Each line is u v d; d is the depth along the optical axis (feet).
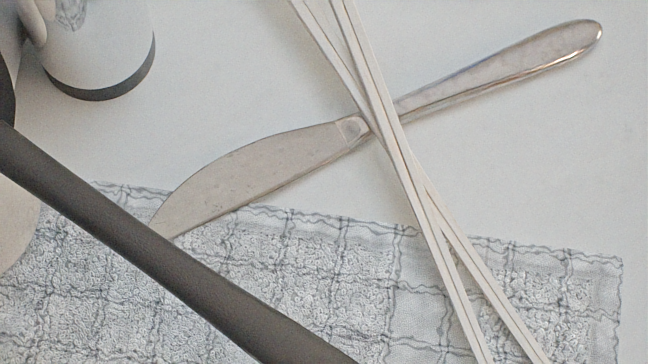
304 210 1.315
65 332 1.274
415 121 1.361
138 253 1.038
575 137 1.353
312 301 1.283
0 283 1.292
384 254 1.299
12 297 1.287
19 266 1.297
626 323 1.286
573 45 1.360
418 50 1.389
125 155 1.350
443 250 1.271
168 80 1.379
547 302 1.281
